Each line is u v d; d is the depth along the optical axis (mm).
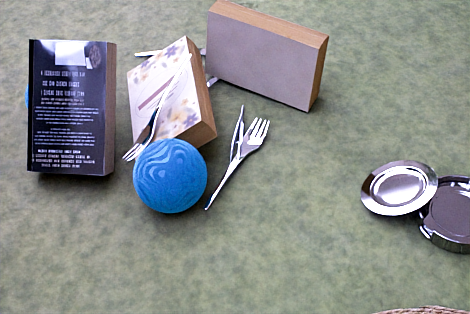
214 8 1010
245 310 811
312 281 835
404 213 866
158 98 969
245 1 1216
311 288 829
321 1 1210
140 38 1154
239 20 993
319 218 898
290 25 988
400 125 1006
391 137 990
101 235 888
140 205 919
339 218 897
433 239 860
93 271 852
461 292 820
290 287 831
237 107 1039
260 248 869
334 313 806
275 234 883
